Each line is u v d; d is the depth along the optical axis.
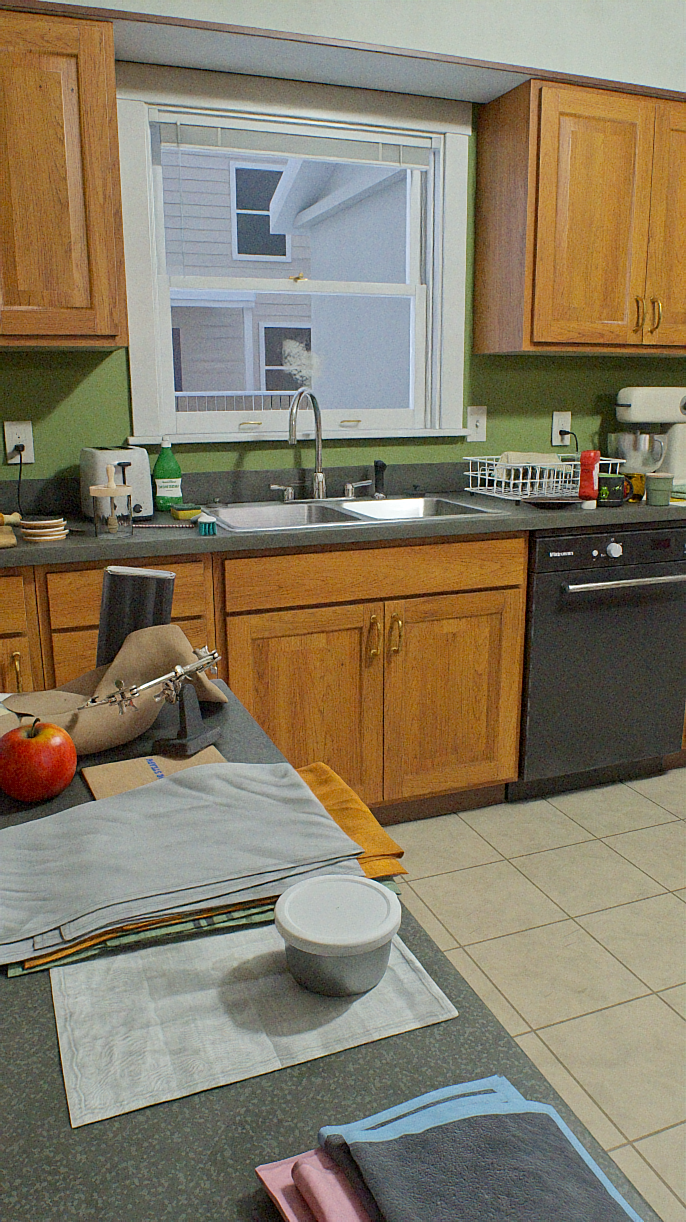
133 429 2.598
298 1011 0.492
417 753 2.505
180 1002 0.498
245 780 0.723
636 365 3.196
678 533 2.648
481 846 2.494
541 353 2.887
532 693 2.590
